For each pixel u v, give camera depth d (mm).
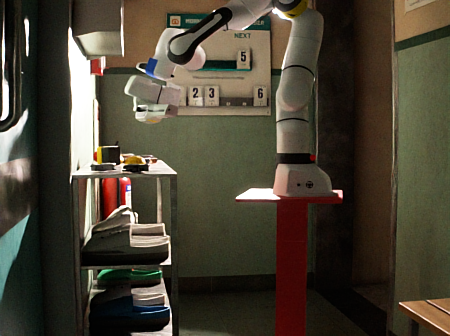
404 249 2520
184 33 2082
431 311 1737
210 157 3720
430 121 2279
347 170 3762
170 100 2238
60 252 1717
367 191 3894
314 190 2072
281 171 2098
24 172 1458
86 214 2463
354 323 3094
